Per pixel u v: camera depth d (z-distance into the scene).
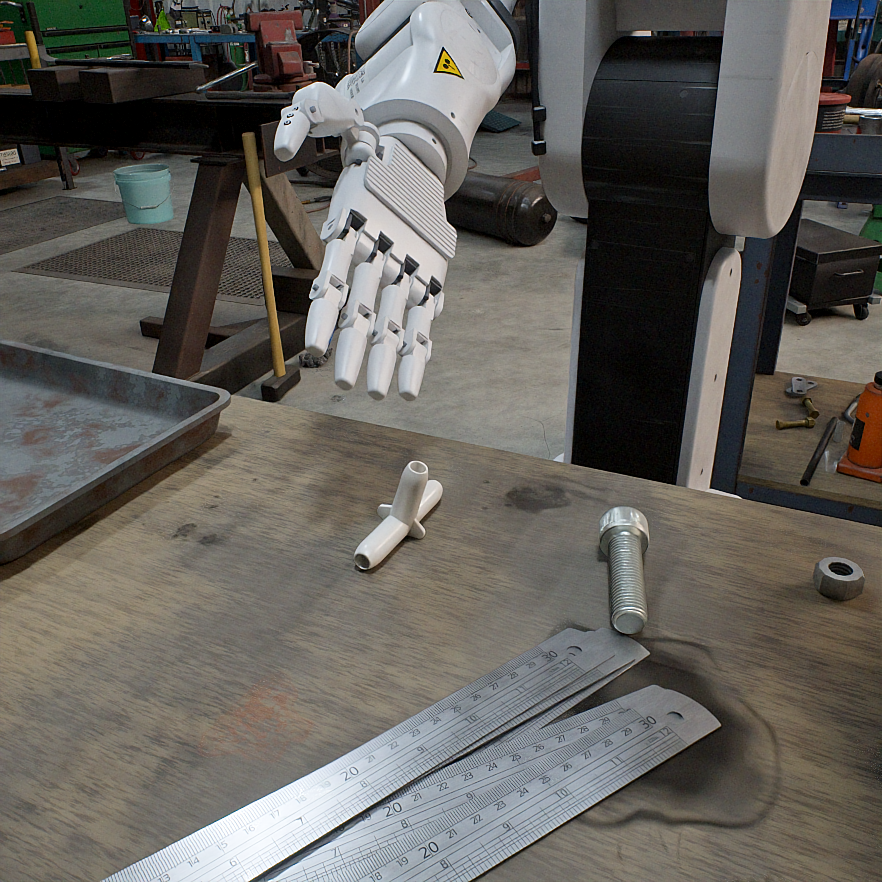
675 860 0.280
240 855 0.282
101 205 5.310
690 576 0.413
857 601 0.392
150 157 6.861
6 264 4.223
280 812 0.296
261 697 0.351
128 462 0.477
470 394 2.717
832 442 1.875
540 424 2.518
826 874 0.274
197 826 0.298
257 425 0.571
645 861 0.280
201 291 2.559
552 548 0.436
